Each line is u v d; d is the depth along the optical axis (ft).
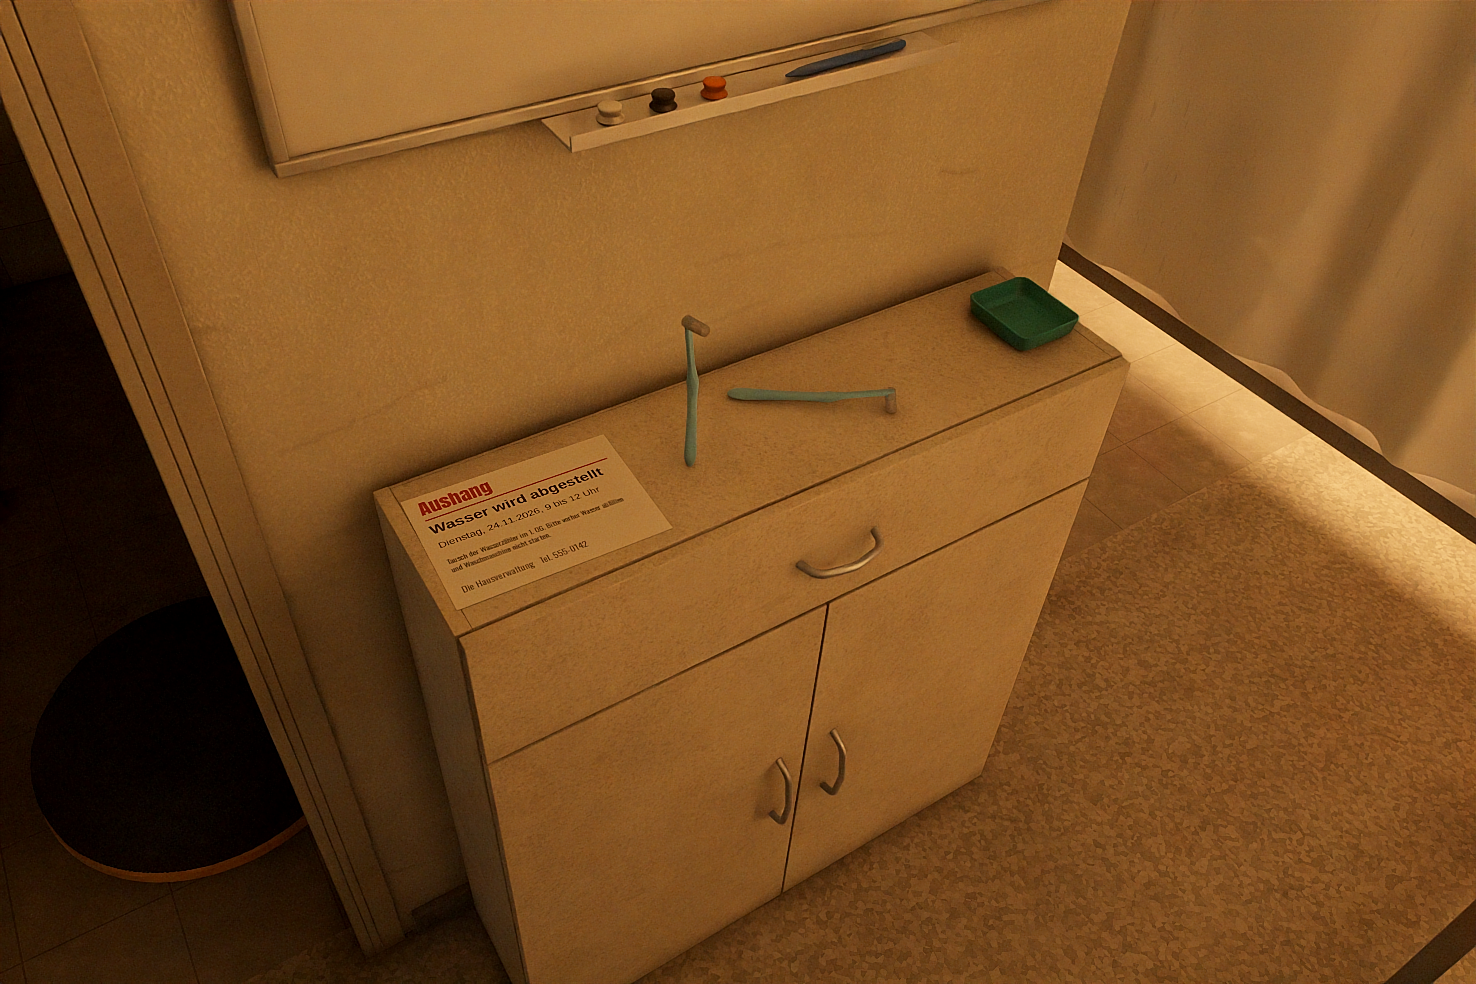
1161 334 9.121
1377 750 6.335
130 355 2.832
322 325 3.104
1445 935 4.755
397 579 3.702
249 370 3.068
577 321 3.594
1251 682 6.639
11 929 5.291
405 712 4.336
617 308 3.652
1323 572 7.302
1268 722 6.440
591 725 3.667
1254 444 8.188
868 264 4.191
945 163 4.078
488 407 3.613
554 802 3.841
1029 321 4.286
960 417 3.877
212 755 4.993
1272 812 6.024
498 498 3.498
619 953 4.935
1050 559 4.840
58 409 7.906
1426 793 6.148
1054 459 4.293
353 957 5.265
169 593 6.771
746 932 5.431
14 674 6.310
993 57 3.878
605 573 3.309
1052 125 4.273
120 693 5.177
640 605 3.407
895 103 3.761
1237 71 4.075
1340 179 3.885
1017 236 4.585
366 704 4.183
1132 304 4.991
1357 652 6.837
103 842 4.841
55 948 5.236
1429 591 7.222
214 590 3.434
